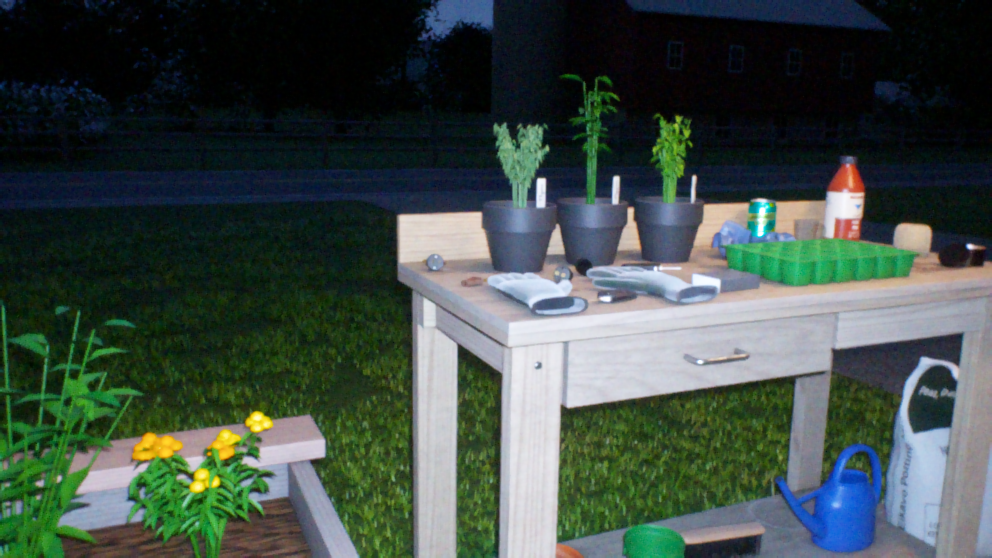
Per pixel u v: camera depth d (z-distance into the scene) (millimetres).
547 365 1295
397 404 3339
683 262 1742
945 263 1736
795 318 1495
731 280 1441
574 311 1255
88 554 1335
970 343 1741
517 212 1540
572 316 1244
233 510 1239
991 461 2171
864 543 1929
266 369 3786
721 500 2560
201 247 7330
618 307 1309
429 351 1716
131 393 1175
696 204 1698
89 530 1412
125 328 4450
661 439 3028
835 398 3539
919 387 2167
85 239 7651
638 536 1787
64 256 6696
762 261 1568
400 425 3108
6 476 1098
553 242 1820
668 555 1669
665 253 1724
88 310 4840
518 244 1563
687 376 1416
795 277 1496
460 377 3751
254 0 47969
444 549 1820
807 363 1528
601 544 1940
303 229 8663
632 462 2804
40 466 1127
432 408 1743
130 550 1349
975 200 13163
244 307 5046
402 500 2527
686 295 1375
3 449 1235
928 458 2166
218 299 5195
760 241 1722
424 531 1790
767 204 1936
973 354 1736
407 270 1638
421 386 1723
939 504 2168
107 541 1377
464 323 1517
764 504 2158
